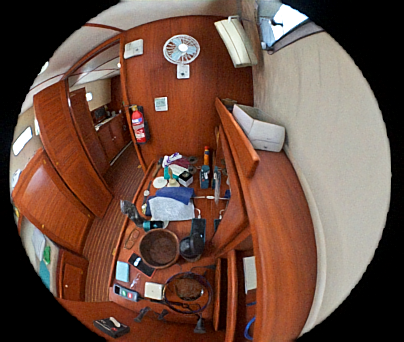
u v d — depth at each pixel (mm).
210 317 222
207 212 631
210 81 578
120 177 1878
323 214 83
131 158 2309
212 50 421
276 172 174
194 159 952
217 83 584
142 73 514
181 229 552
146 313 203
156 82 575
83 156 912
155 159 969
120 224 1248
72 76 392
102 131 1704
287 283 56
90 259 764
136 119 671
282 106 213
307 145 133
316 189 108
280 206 126
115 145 2206
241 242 188
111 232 1138
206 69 520
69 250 544
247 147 163
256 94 511
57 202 574
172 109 719
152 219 571
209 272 397
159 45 379
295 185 153
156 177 813
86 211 1067
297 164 170
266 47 132
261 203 131
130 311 180
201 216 612
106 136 1854
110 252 939
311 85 80
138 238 490
